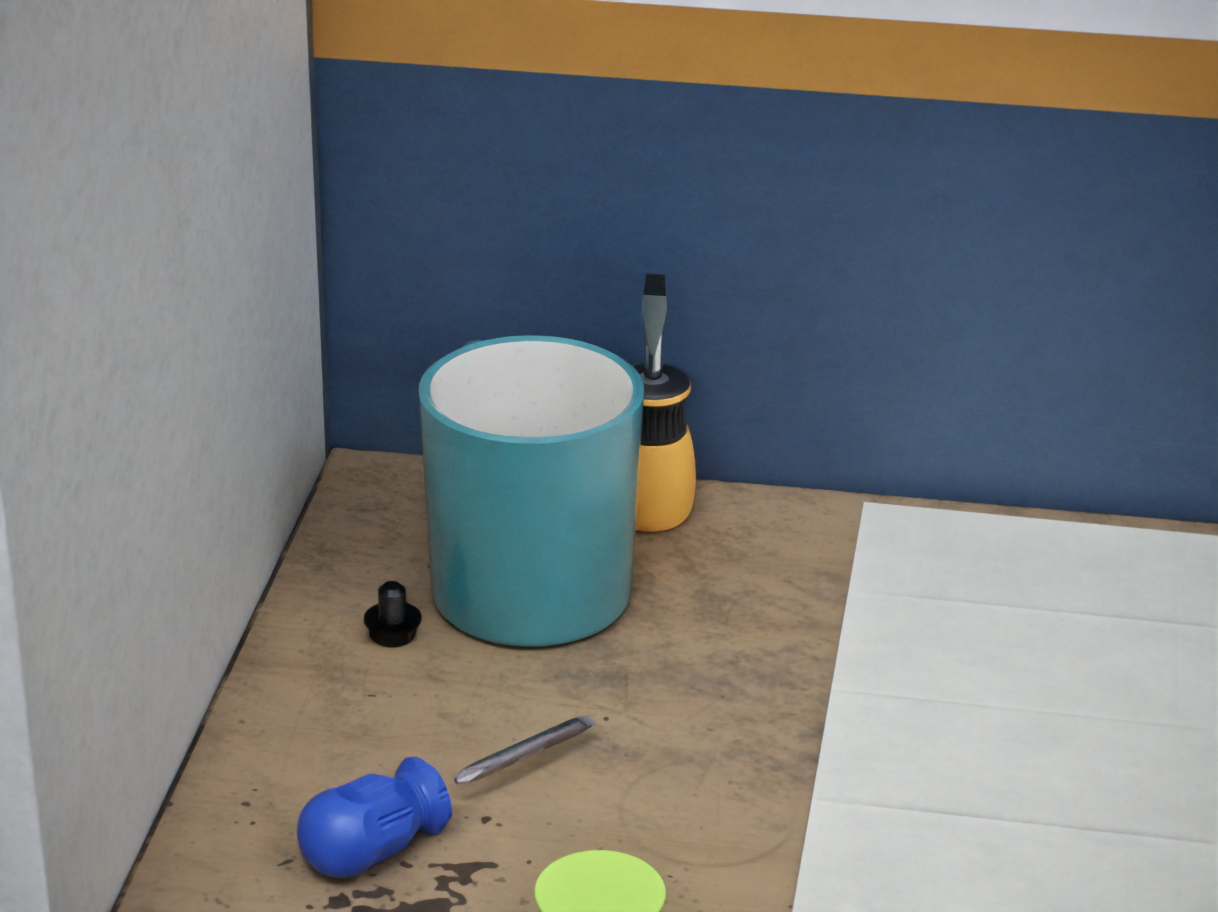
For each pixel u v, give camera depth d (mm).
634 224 1073
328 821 887
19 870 821
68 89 779
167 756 941
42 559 793
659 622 1033
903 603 1044
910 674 1004
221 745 965
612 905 856
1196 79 1009
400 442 1139
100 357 830
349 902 892
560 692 994
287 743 966
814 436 1108
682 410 1070
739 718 981
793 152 1048
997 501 1109
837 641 1023
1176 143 1022
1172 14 998
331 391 1132
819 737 972
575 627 1013
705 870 908
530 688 996
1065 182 1037
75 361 807
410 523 1092
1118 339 1066
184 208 904
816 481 1118
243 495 1011
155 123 864
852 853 915
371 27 1049
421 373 1121
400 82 1058
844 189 1052
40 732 805
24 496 773
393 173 1078
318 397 1116
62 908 840
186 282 913
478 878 903
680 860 912
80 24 784
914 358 1083
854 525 1093
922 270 1064
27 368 766
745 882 903
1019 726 977
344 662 1009
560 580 1000
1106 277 1053
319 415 1120
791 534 1087
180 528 932
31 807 808
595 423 1039
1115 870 908
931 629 1029
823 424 1104
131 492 873
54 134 771
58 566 808
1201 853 916
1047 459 1096
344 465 1130
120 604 872
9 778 804
